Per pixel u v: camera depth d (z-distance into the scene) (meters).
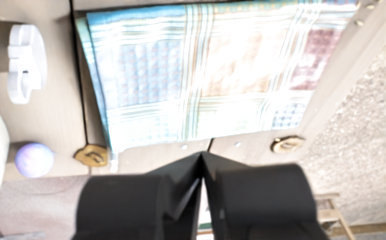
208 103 0.340
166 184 0.080
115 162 0.361
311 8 0.271
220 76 0.314
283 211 0.069
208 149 0.431
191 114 0.350
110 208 0.073
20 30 0.232
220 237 0.108
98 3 0.250
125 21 0.245
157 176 0.077
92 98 0.321
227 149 0.434
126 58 0.273
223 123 0.366
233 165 0.109
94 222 0.073
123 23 0.246
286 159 0.481
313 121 0.420
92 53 0.255
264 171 0.074
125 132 0.344
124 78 0.289
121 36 0.254
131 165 0.421
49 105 0.318
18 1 0.240
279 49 0.302
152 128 0.352
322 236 0.063
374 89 1.865
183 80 0.308
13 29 0.231
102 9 0.254
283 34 0.290
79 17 0.256
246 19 0.265
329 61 0.344
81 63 0.288
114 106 0.312
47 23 0.255
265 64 0.314
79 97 0.319
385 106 2.010
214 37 0.275
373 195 3.052
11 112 0.317
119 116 0.324
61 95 0.311
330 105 0.401
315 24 0.288
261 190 0.071
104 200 0.074
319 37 0.299
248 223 0.069
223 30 0.269
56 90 0.306
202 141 0.410
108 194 0.075
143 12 0.246
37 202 0.662
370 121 2.107
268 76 0.327
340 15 0.280
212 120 0.359
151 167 0.433
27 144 0.354
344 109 1.958
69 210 0.710
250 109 0.362
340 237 3.502
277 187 0.071
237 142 0.425
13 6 0.242
